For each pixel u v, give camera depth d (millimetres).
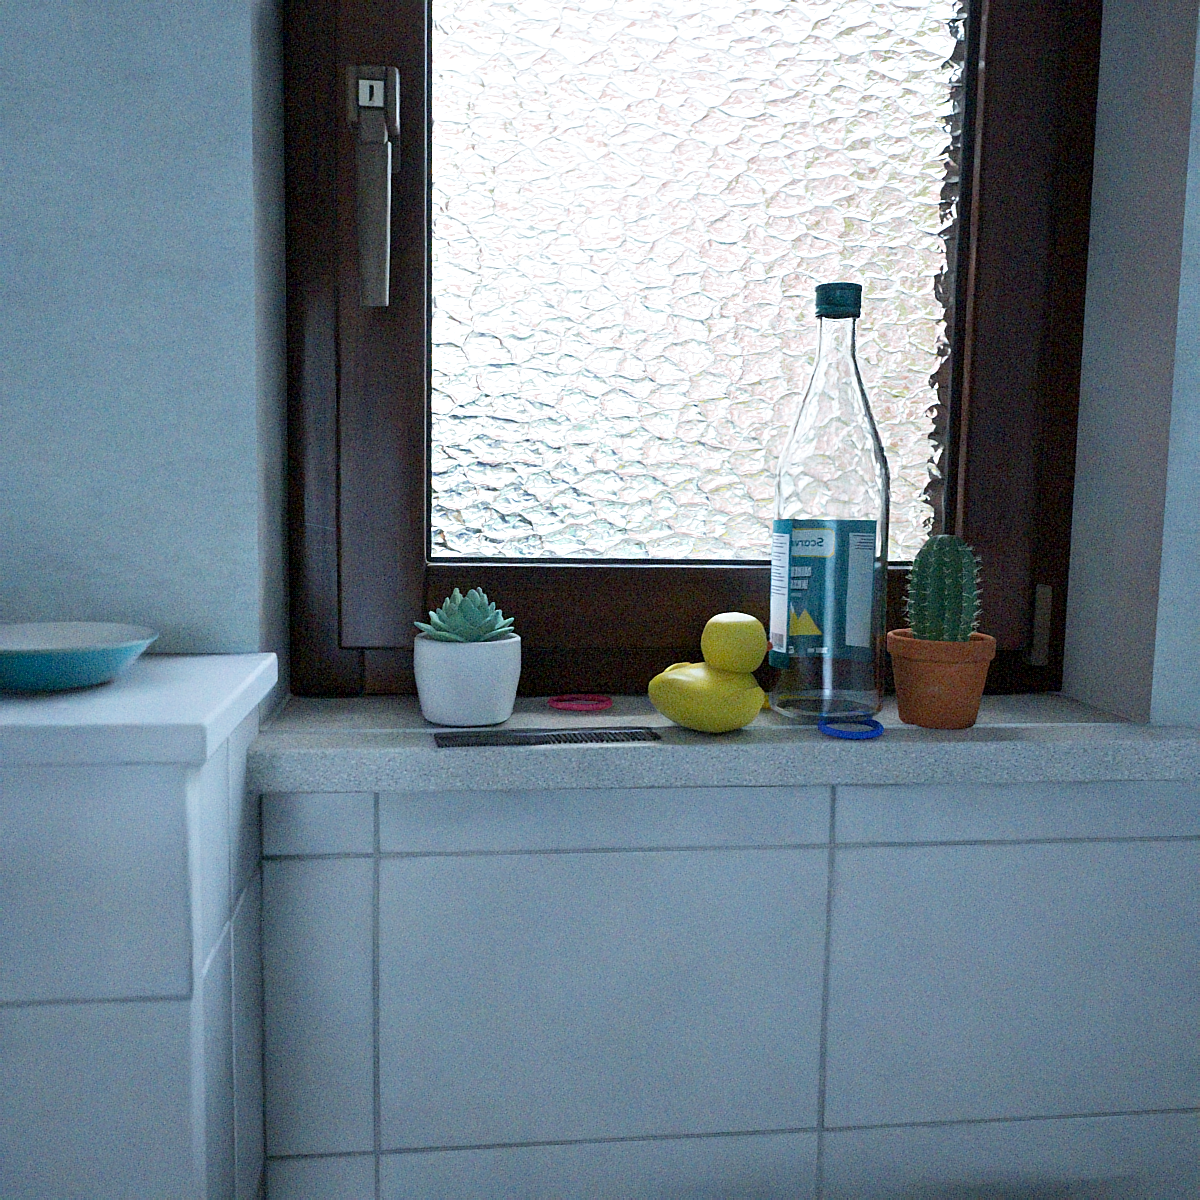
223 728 566
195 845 561
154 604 724
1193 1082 845
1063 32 849
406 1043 771
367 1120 773
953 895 807
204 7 691
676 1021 792
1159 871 824
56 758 520
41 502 709
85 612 719
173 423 714
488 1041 778
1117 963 827
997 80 847
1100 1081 836
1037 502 886
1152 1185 850
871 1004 808
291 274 822
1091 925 822
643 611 858
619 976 784
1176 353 786
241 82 697
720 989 794
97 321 702
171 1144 558
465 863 763
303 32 806
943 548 785
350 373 815
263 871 747
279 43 824
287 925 753
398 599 836
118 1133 555
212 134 699
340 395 816
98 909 542
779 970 798
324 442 837
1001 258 862
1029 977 820
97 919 542
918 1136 823
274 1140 767
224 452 719
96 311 701
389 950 763
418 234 810
